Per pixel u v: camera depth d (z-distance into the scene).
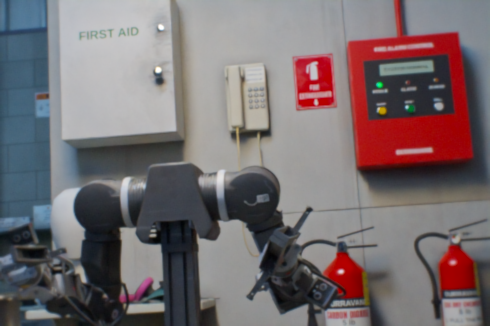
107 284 1.492
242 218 1.419
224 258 2.313
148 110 2.256
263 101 2.339
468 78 2.325
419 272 2.247
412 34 2.365
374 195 2.297
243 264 2.304
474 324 2.088
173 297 1.413
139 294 2.123
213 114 2.389
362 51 2.279
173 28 2.321
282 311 1.451
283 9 2.421
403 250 2.262
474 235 2.248
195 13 2.449
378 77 2.260
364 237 2.280
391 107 2.241
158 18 2.299
